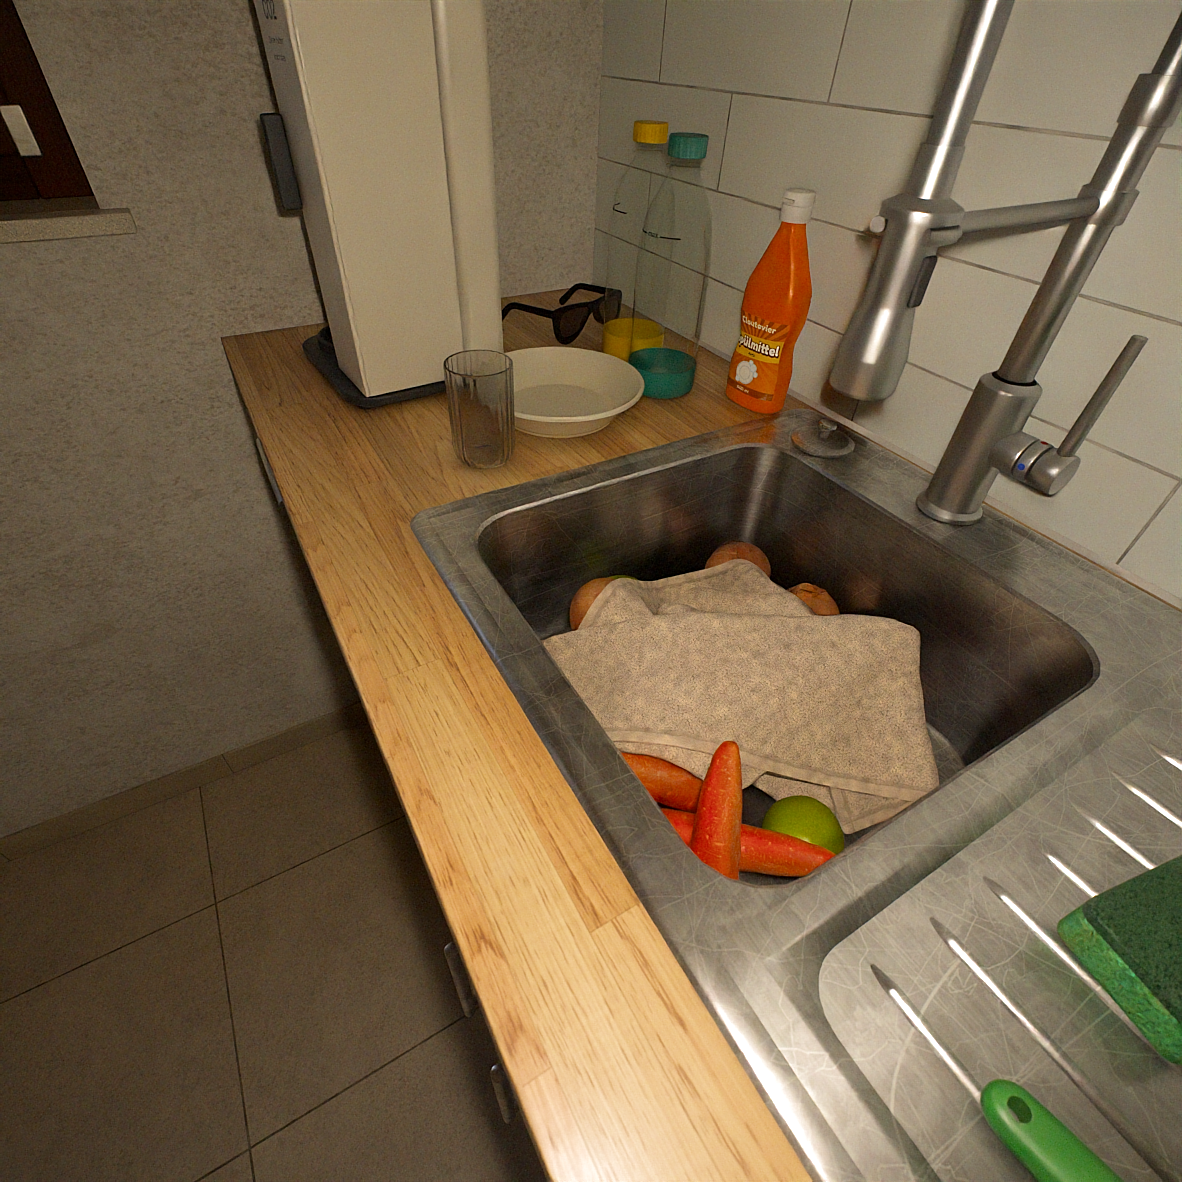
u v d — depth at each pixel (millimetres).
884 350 384
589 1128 257
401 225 628
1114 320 493
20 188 755
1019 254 535
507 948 306
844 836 534
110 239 763
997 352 574
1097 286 496
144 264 794
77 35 656
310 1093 972
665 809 509
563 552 644
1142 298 474
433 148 606
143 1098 961
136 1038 1017
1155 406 488
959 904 333
